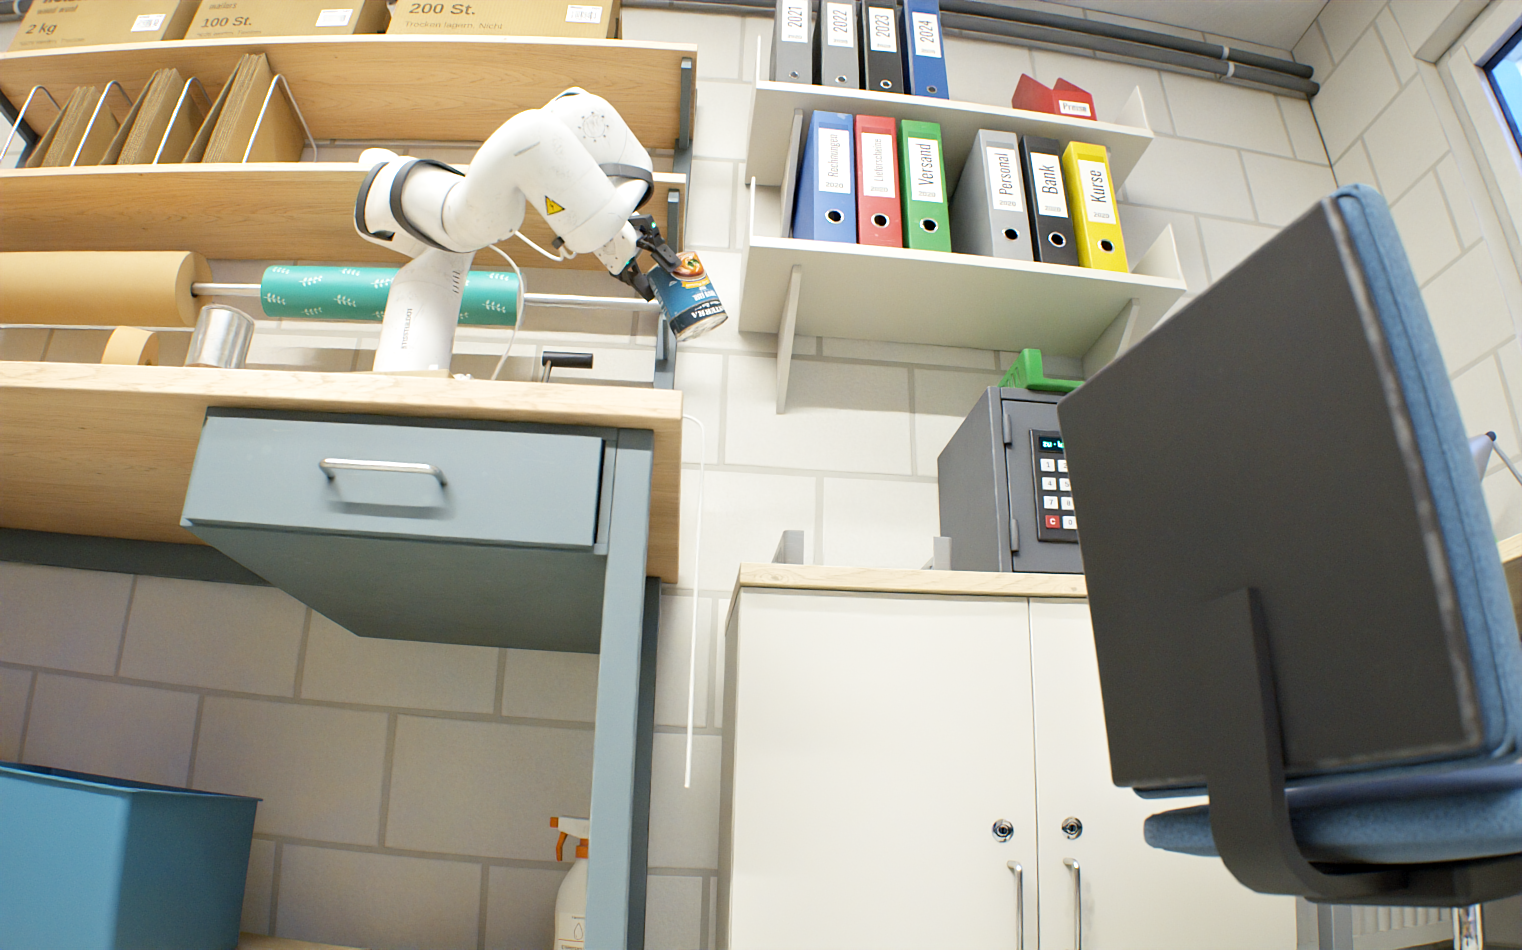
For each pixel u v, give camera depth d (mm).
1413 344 562
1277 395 654
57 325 1761
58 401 975
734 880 1155
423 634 1484
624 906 849
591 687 1623
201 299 1662
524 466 979
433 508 953
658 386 1788
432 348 1110
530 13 1779
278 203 1665
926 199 1695
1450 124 1861
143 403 980
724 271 1952
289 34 1711
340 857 1468
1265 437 666
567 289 1902
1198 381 743
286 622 1602
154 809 1006
